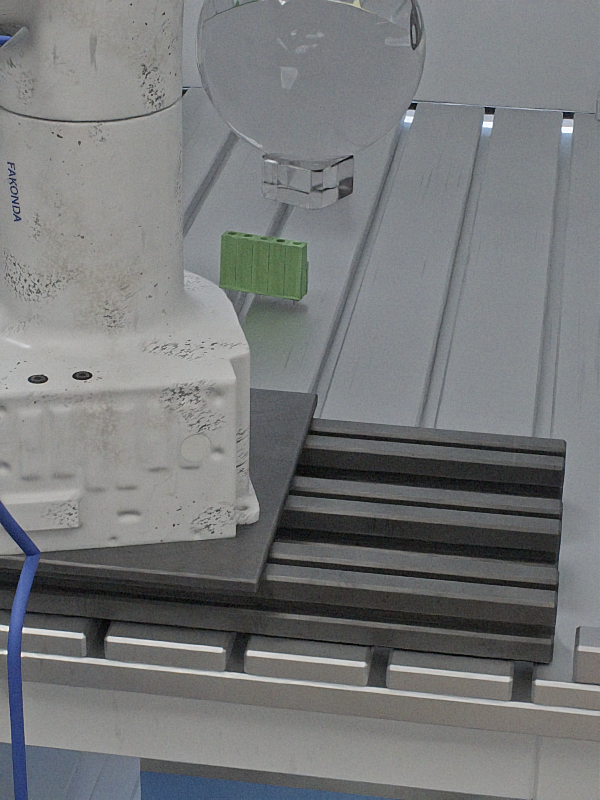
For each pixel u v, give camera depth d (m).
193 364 0.796
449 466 0.903
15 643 0.753
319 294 1.148
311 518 0.856
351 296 1.177
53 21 0.751
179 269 0.826
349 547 0.861
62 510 0.792
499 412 1.012
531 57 1.463
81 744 0.852
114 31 0.750
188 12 1.487
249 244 1.124
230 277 1.136
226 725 0.836
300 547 0.824
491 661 0.804
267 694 0.814
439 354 1.104
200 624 0.818
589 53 1.455
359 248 1.223
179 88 0.792
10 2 0.750
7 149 0.784
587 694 0.790
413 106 2.669
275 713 0.830
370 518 0.852
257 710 0.830
